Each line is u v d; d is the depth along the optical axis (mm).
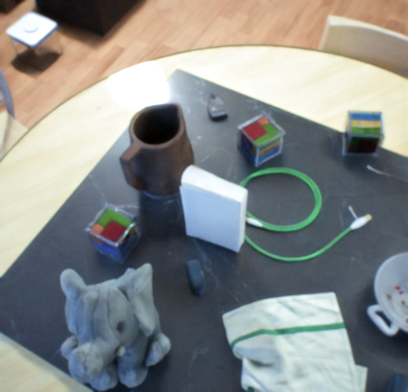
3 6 2638
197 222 1037
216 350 961
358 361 941
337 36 1382
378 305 947
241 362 948
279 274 1035
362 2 2621
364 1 2624
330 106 1274
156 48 2506
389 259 992
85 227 1109
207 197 943
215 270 1045
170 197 1126
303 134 1219
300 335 968
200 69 1358
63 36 2576
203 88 1309
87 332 769
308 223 1088
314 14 2589
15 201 1163
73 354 704
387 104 1270
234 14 2613
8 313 1015
